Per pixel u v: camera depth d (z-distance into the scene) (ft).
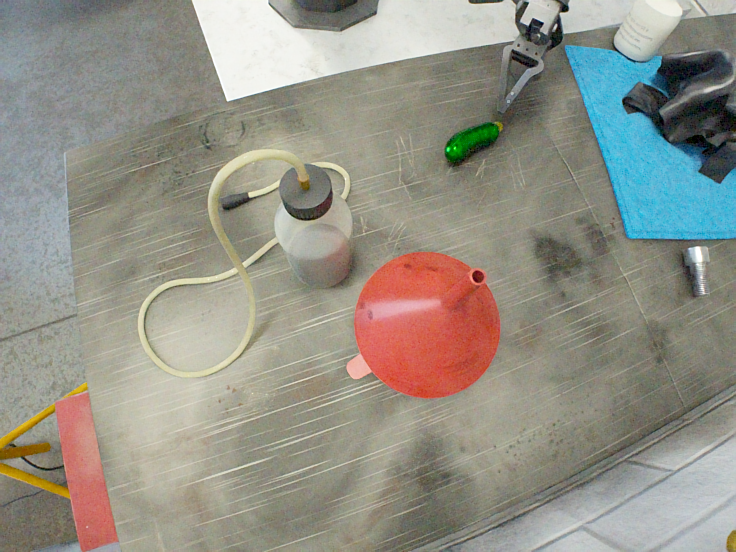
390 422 1.289
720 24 2.082
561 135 1.692
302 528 1.170
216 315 1.358
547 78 1.796
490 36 2.131
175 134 1.572
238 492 1.190
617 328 1.434
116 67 5.263
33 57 5.268
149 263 1.398
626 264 1.519
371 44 2.047
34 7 5.603
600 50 1.872
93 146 1.535
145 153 1.537
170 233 1.439
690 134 1.628
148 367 1.287
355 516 1.192
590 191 1.612
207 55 5.398
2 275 4.234
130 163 1.519
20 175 4.649
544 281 1.473
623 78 1.822
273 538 1.154
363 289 1.392
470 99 1.716
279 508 1.184
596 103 1.750
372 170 1.568
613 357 1.399
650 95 1.741
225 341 1.334
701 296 1.454
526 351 1.387
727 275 1.539
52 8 5.606
